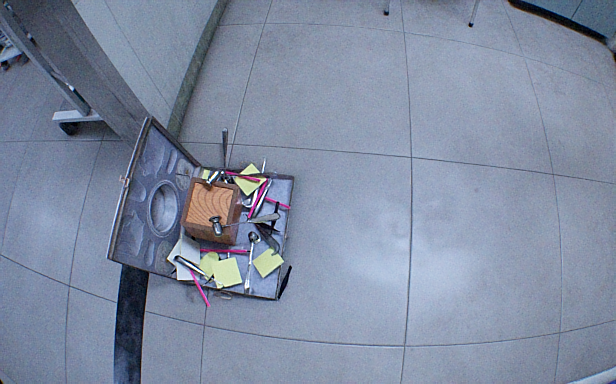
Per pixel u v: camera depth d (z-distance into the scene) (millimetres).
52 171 1118
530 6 1419
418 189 1070
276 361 893
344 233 1025
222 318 937
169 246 934
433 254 997
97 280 966
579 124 1166
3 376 761
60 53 538
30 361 821
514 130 1148
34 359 828
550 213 1031
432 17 1355
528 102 1196
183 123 1169
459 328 914
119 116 821
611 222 1007
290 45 1287
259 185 1038
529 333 890
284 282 965
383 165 1100
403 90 1203
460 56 1271
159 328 919
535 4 1328
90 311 925
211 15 1255
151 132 820
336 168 1098
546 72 1263
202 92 1215
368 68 1239
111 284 963
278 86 1214
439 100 1189
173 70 1032
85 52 564
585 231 1001
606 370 721
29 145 1174
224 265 951
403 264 989
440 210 1045
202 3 1140
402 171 1092
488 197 1057
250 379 872
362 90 1203
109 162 1123
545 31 1373
